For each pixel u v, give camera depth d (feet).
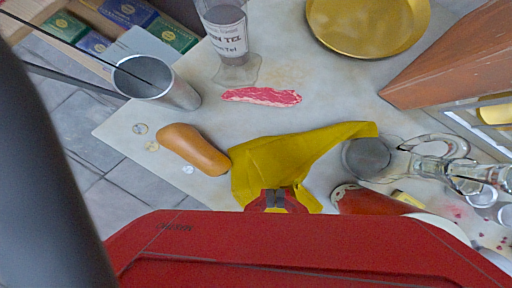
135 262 0.229
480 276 0.188
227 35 0.569
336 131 0.733
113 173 3.656
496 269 0.197
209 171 0.674
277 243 0.248
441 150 0.866
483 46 0.470
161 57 1.052
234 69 0.830
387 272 0.198
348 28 0.844
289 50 0.841
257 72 0.834
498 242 0.872
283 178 0.536
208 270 0.214
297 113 0.839
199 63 0.824
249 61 0.829
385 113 0.857
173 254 0.234
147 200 3.681
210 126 0.822
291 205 0.402
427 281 0.191
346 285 0.189
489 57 0.445
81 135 3.642
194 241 0.258
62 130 3.628
